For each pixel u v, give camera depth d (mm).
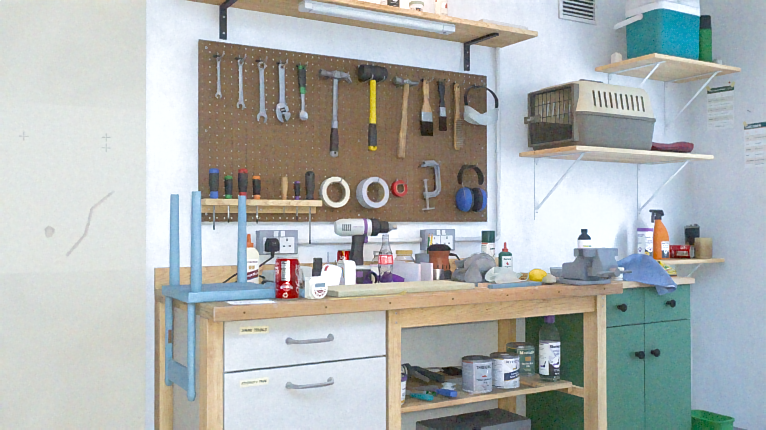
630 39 3389
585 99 2983
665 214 3711
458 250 3054
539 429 3131
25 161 2181
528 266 3247
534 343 3160
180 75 2478
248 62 2573
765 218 3472
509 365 2650
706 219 3739
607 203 3502
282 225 2658
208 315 1931
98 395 2276
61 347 2224
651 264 3094
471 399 2530
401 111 2853
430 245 2739
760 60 3497
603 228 3486
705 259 3554
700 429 3180
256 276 2387
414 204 2916
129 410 2322
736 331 3595
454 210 3015
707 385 3730
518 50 3233
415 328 2942
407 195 2900
